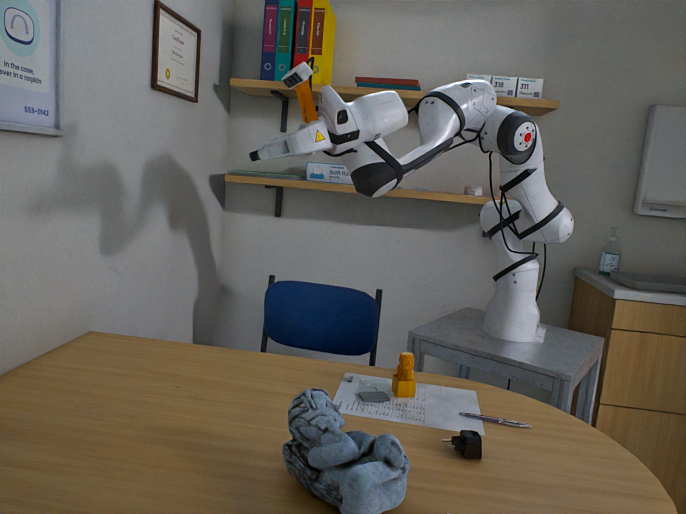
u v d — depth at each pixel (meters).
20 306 1.112
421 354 1.510
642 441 1.817
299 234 2.302
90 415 0.939
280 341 1.897
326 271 2.309
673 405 1.789
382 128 1.025
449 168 2.190
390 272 2.275
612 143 2.103
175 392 1.059
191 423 0.941
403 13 2.134
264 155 0.936
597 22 2.053
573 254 2.175
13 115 1.032
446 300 2.262
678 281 1.963
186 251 1.956
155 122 1.619
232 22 2.194
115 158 1.418
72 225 1.261
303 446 0.797
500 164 1.407
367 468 0.671
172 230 1.818
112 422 0.921
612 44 2.057
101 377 1.099
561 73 2.092
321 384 1.159
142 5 1.476
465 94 1.178
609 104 2.086
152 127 1.604
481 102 1.195
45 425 0.893
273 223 2.309
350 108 0.998
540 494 0.815
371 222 2.258
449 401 1.125
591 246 2.163
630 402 1.805
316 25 1.941
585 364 1.384
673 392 1.783
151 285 1.702
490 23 2.100
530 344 1.470
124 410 0.967
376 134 1.028
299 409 0.786
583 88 2.090
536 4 2.071
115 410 0.965
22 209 1.090
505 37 2.100
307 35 1.951
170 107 1.709
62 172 1.205
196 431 0.915
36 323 1.168
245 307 2.374
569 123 2.112
